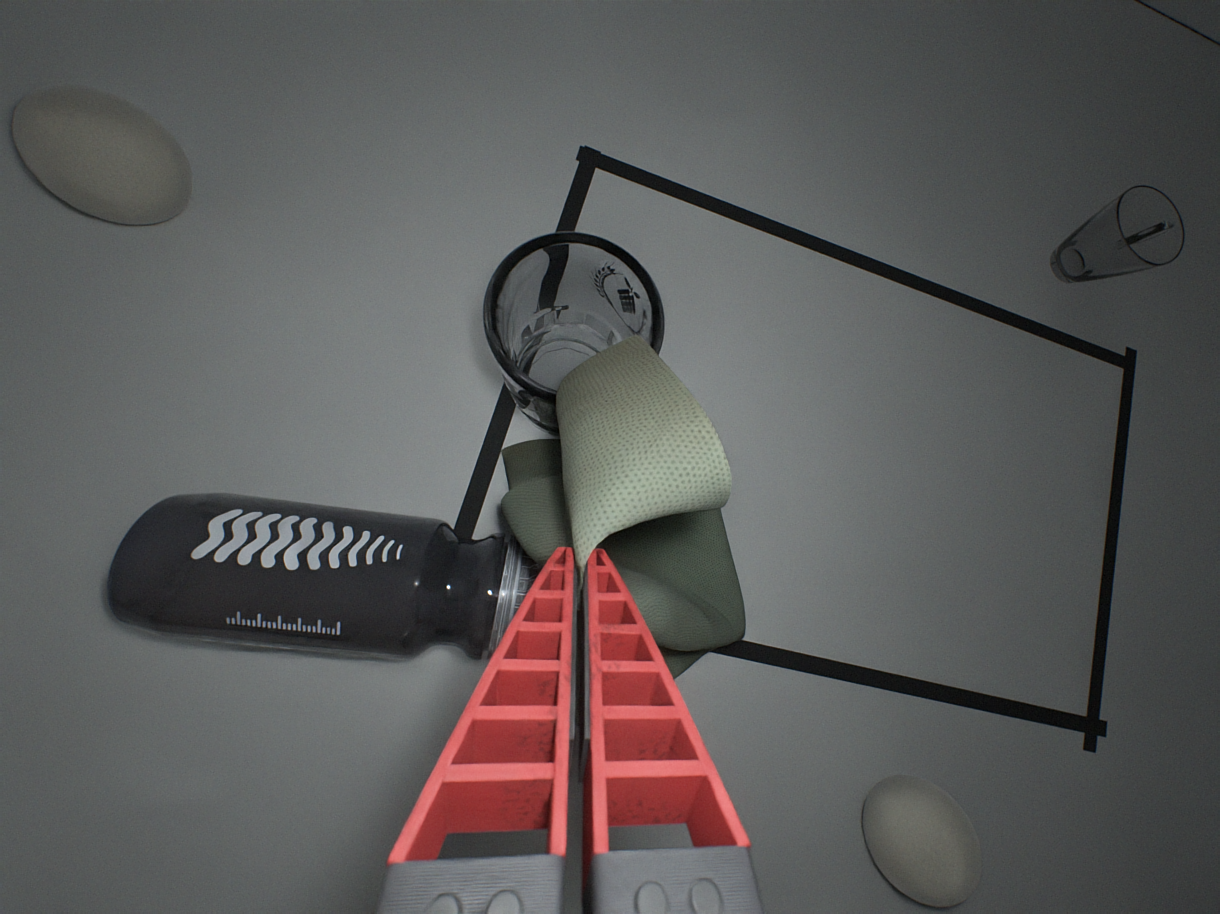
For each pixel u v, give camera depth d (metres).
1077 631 0.375
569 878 0.288
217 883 0.255
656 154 0.353
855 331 0.368
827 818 0.321
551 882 0.063
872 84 0.398
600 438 0.136
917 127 0.402
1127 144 0.446
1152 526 0.401
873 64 0.401
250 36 0.308
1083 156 0.434
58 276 0.273
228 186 0.295
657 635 0.198
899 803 0.290
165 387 0.277
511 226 0.326
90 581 0.260
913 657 0.346
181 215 0.289
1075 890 0.350
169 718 0.259
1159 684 0.384
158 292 0.282
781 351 0.354
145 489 0.269
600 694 0.090
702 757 0.081
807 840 0.317
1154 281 0.433
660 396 0.139
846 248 0.375
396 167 0.316
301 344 0.293
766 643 0.327
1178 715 0.384
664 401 0.137
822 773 0.324
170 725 0.259
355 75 0.318
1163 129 0.458
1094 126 0.441
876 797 0.303
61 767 0.248
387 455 0.295
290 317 0.294
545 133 0.339
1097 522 0.391
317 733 0.272
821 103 0.386
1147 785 0.371
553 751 0.085
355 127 0.314
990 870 0.339
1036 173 0.421
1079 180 0.430
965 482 0.371
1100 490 0.395
